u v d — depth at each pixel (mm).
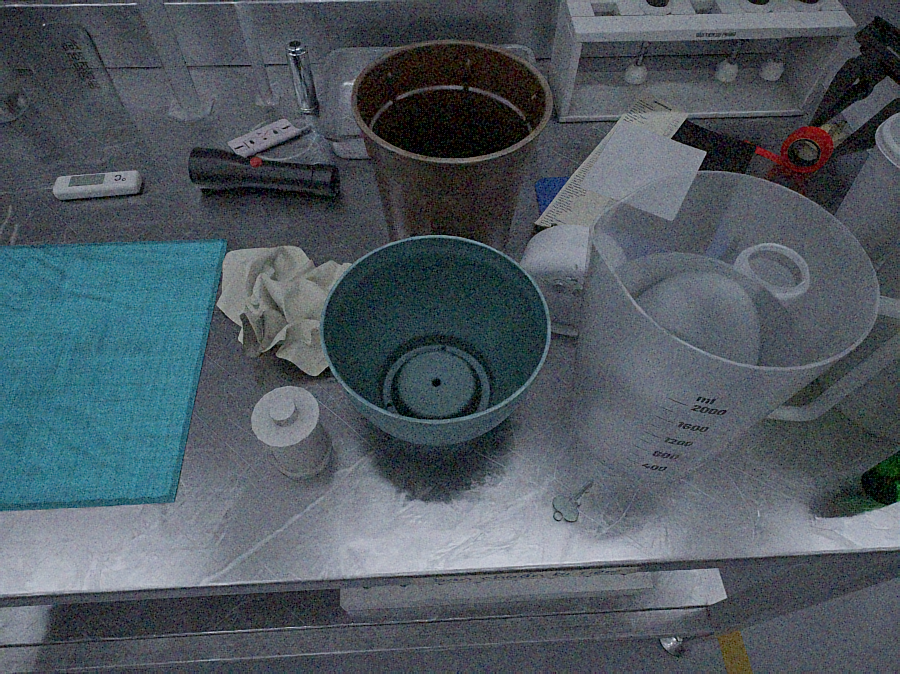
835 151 658
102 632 964
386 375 506
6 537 434
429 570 423
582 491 454
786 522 444
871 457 474
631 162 664
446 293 498
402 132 559
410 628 981
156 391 500
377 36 742
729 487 459
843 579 666
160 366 514
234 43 740
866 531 441
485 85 537
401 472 463
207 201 628
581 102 715
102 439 476
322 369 502
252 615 980
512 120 535
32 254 583
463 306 502
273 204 626
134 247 589
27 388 501
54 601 425
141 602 989
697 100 719
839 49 646
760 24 624
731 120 711
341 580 421
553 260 472
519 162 464
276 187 621
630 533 439
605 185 640
